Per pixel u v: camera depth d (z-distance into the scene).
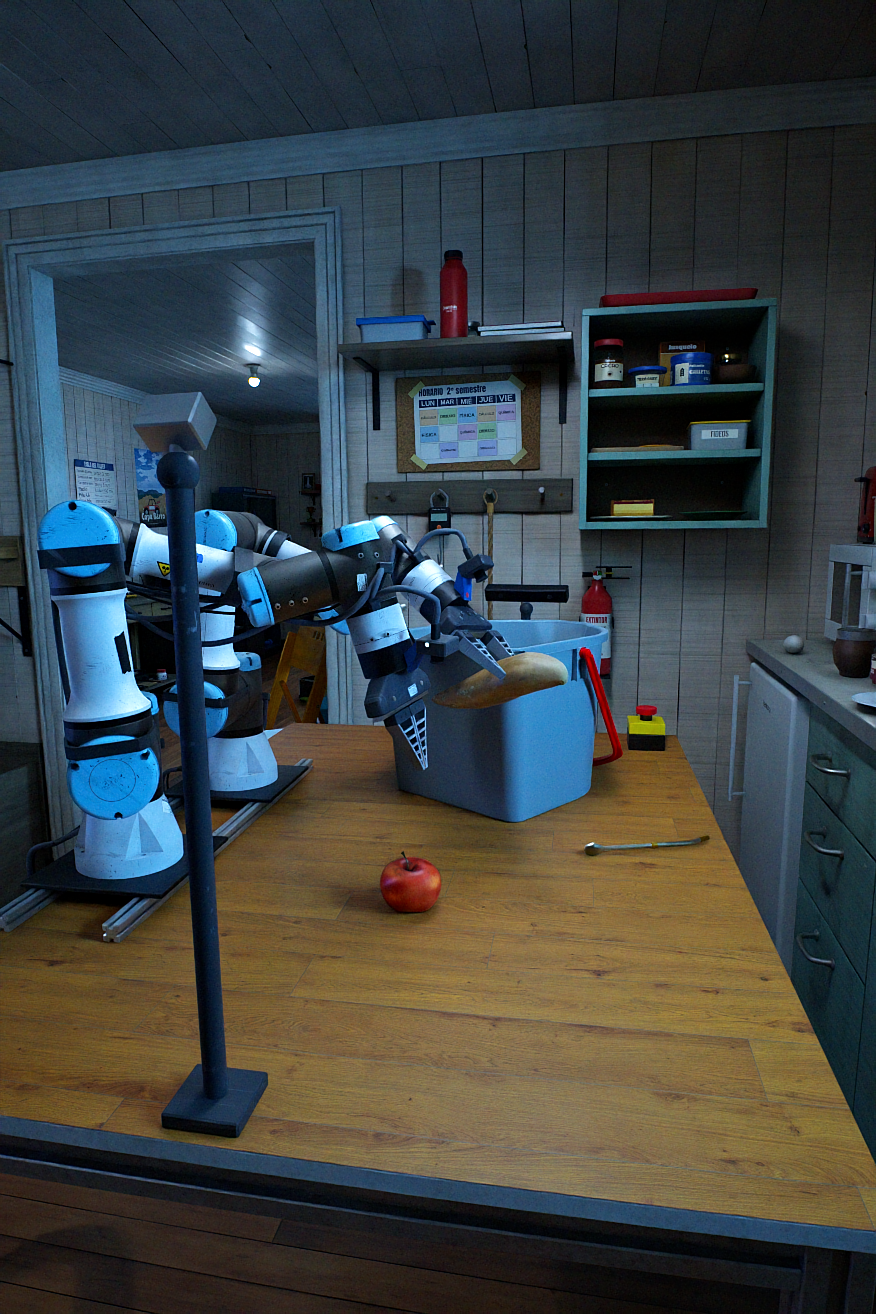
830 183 2.000
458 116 2.096
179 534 0.533
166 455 0.527
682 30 1.728
